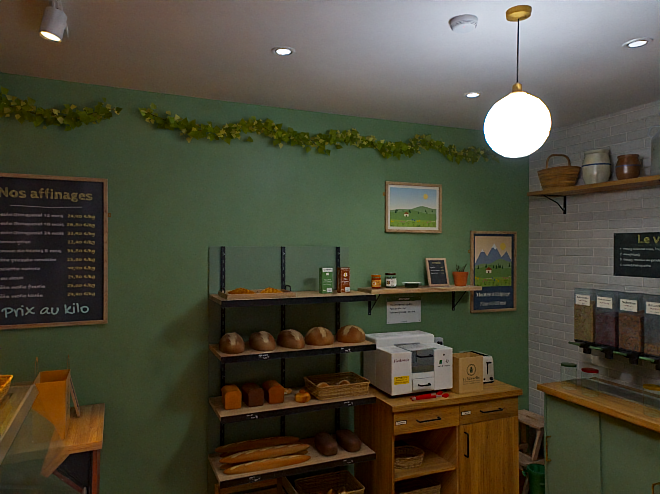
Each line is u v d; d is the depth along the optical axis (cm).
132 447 307.9
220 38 231.0
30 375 287.0
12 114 283.0
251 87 300.6
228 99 325.2
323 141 350.3
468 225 405.4
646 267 336.5
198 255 322.2
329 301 311.4
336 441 343.6
